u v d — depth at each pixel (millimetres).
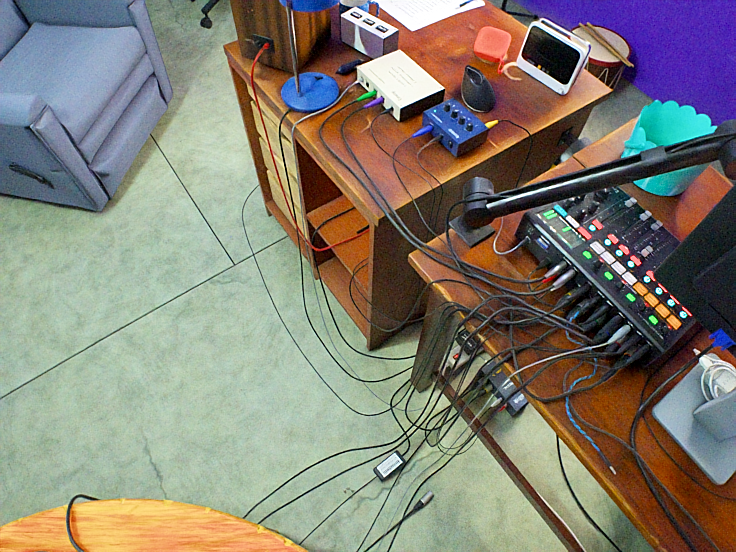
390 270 1274
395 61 1199
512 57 1290
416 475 1478
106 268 1815
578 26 2271
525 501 1443
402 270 1322
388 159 1095
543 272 959
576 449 795
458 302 923
